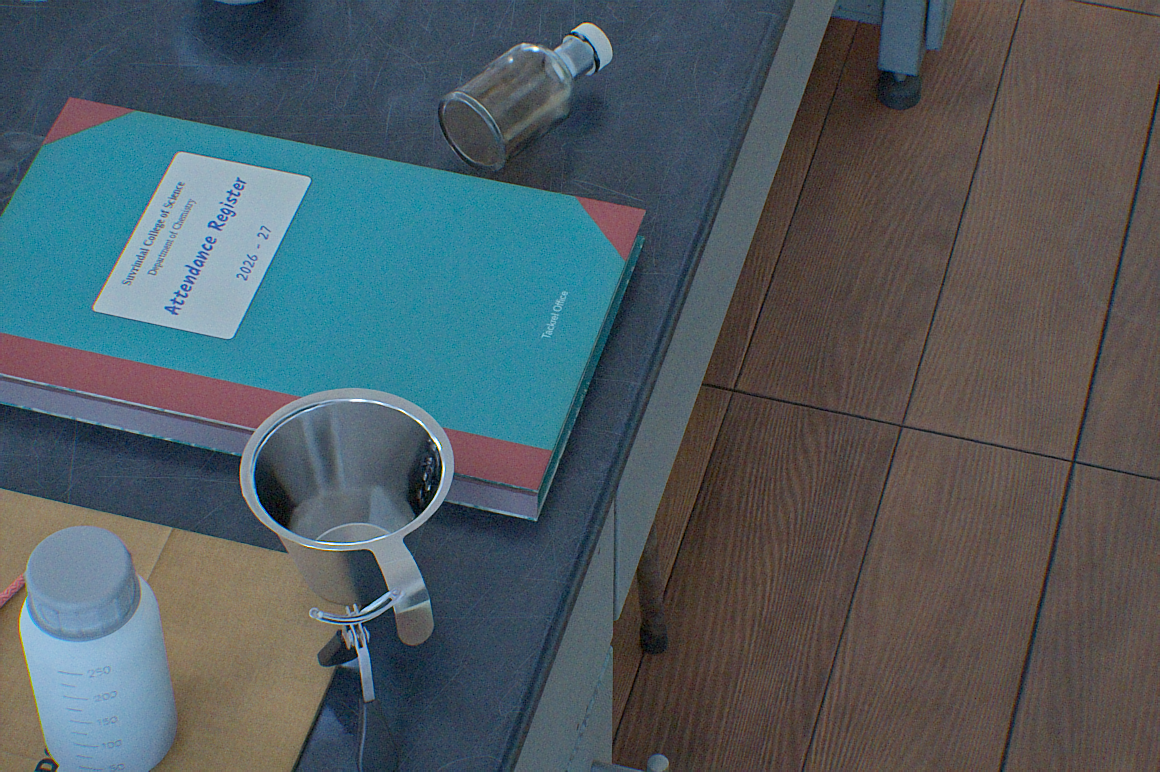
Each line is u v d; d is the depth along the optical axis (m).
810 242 2.771
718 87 1.711
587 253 1.592
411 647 1.446
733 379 2.657
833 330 2.696
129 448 1.531
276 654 1.437
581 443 1.532
